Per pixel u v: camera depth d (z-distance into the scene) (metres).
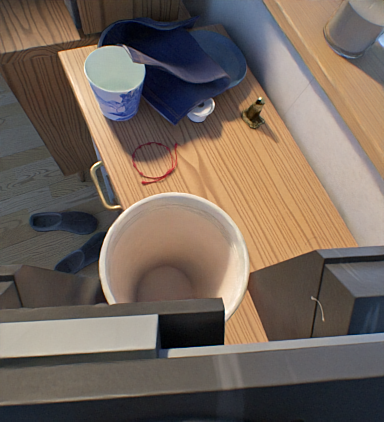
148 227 0.198
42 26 0.515
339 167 0.448
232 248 0.175
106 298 0.137
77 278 0.111
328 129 0.440
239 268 0.163
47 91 0.603
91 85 0.367
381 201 0.402
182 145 0.445
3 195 1.101
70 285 0.104
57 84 0.598
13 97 1.249
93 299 0.129
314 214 0.453
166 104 0.440
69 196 1.154
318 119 0.451
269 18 0.464
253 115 0.470
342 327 0.066
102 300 0.144
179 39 0.473
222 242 0.187
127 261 0.208
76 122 0.739
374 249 0.077
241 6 0.512
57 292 0.093
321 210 0.459
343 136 0.420
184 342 0.056
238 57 0.511
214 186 0.433
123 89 0.448
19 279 0.071
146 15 0.543
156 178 0.417
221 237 0.186
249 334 0.370
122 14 0.519
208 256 0.221
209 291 0.226
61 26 0.524
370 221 0.432
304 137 0.493
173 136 0.447
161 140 0.440
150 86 0.458
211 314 0.053
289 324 0.100
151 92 0.455
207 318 0.054
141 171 0.416
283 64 0.474
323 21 0.428
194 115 0.441
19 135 1.196
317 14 0.430
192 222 0.198
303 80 0.449
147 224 0.193
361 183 0.422
